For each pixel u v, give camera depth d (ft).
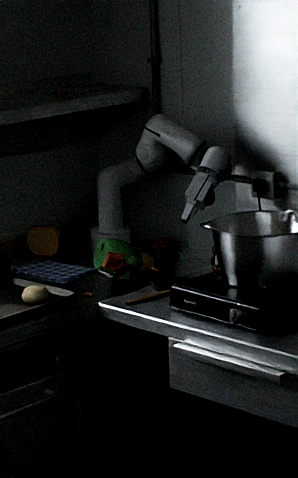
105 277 12.359
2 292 11.959
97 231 13.178
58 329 11.351
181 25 12.729
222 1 12.270
